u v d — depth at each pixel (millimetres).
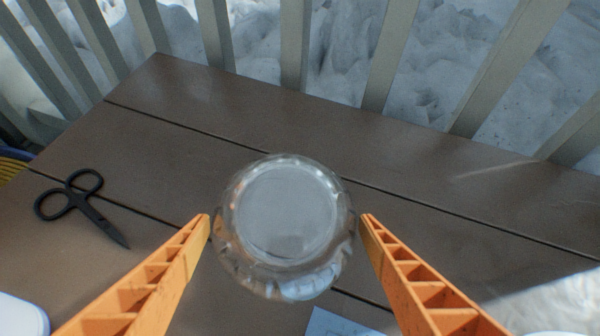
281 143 355
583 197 327
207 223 146
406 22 344
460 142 366
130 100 386
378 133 369
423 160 348
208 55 485
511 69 342
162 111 377
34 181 313
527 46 320
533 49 320
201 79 414
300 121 376
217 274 266
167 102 386
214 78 416
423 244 289
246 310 250
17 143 654
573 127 377
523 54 327
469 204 317
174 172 326
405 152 354
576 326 253
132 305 95
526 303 262
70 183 314
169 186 315
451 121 437
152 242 281
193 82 410
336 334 240
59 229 284
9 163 630
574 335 232
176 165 331
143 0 459
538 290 269
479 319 86
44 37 601
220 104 388
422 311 86
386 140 363
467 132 423
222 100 392
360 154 350
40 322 227
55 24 595
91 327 82
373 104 443
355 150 353
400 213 308
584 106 370
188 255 117
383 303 258
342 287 264
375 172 336
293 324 246
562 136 393
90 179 317
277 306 253
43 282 257
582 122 364
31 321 218
